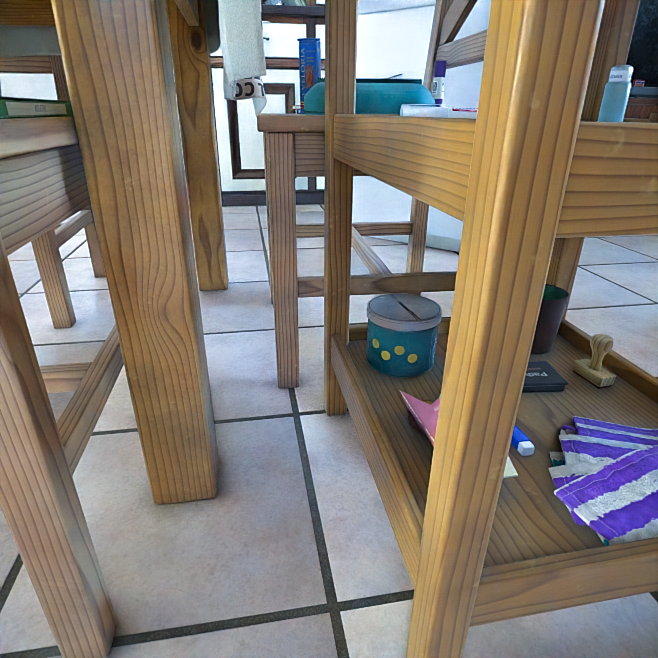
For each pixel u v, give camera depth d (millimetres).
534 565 341
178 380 515
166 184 428
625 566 352
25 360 306
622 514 392
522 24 176
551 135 194
